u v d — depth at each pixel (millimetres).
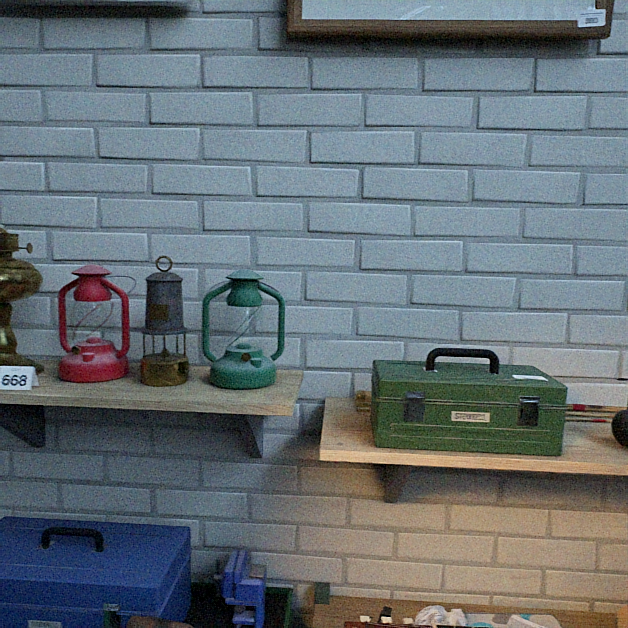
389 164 1041
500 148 1022
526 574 1137
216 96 1040
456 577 1148
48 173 1084
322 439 853
